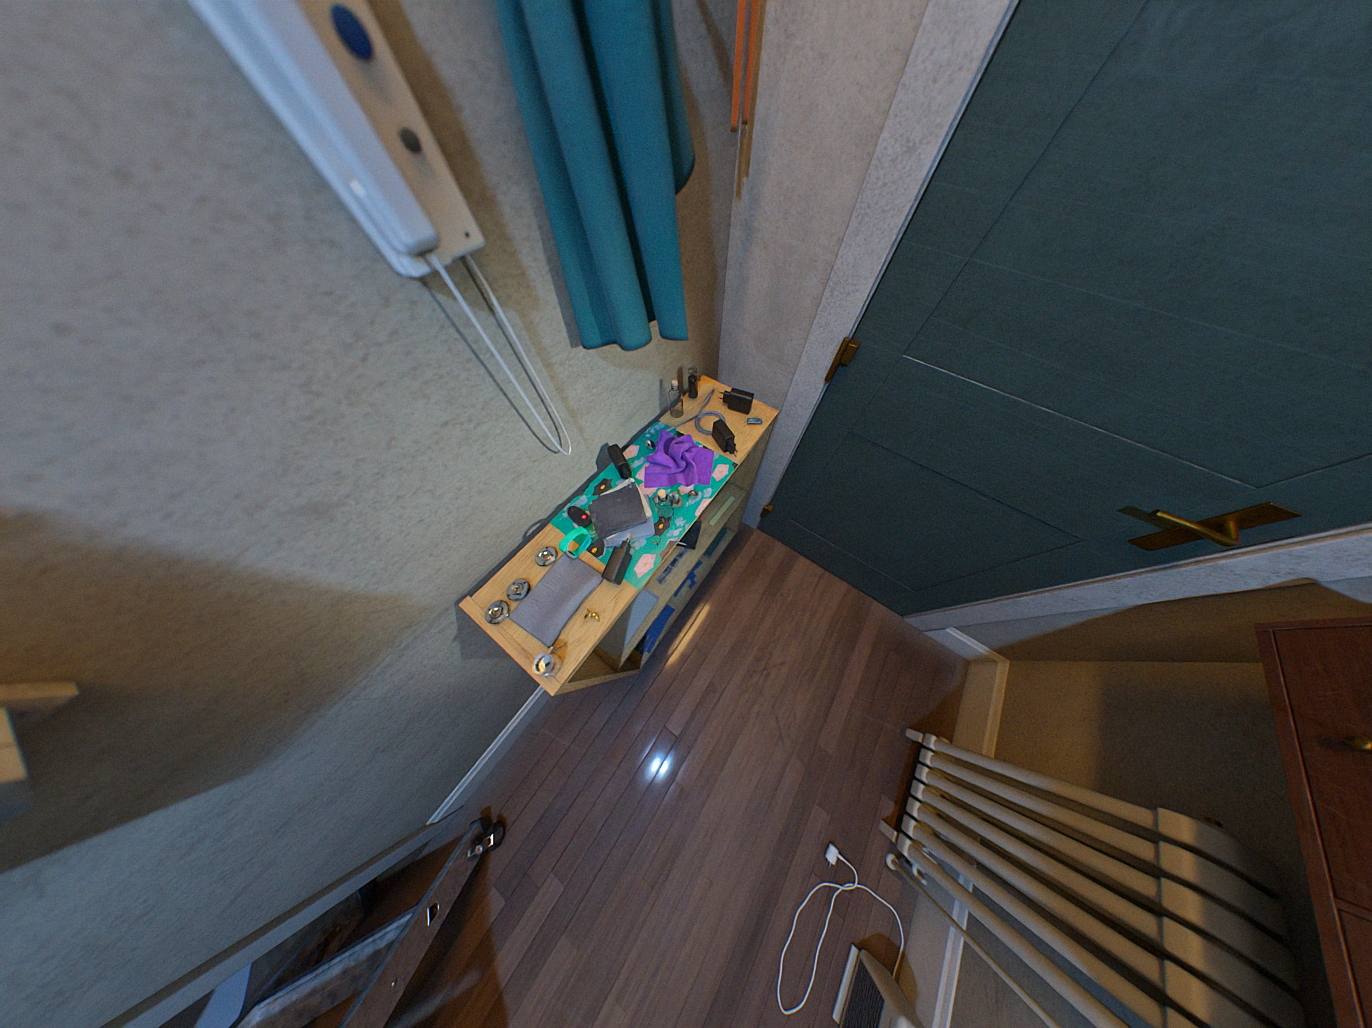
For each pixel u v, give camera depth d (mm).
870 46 397
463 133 272
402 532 413
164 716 311
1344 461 423
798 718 1239
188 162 187
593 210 321
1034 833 716
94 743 281
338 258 251
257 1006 703
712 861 1036
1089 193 387
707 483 682
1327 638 460
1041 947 722
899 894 1009
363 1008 607
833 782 1144
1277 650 495
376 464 348
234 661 335
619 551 540
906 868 1038
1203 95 312
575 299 403
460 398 385
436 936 945
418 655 553
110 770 299
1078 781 828
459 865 903
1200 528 519
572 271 380
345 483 333
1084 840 699
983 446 678
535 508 606
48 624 229
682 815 1090
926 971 876
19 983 327
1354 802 380
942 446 732
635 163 291
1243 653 679
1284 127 302
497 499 516
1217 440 476
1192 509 551
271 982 741
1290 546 506
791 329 734
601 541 611
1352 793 384
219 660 324
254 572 310
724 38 423
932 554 1026
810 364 758
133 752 306
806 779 1146
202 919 470
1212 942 478
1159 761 721
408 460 373
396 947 694
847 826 1086
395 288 287
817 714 1247
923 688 1300
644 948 942
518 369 427
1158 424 500
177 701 313
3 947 302
